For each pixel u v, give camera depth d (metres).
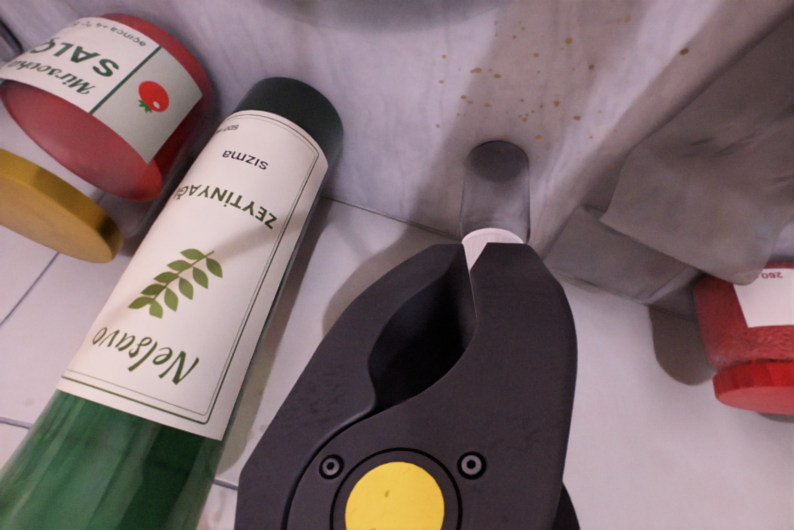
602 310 0.286
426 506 0.059
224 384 0.126
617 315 0.288
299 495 0.067
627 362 0.268
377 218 0.276
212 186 0.145
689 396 0.267
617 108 0.164
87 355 0.110
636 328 0.286
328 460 0.071
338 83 0.189
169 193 0.245
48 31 0.192
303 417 0.082
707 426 0.258
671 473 0.233
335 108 0.204
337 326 0.104
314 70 0.184
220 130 0.170
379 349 0.097
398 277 0.122
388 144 0.219
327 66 0.181
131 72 0.153
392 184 0.248
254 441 0.189
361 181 0.252
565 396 0.068
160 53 0.165
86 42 0.148
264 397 0.201
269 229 0.152
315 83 0.191
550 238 0.258
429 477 0.063
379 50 0.168
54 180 0.129
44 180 0.127
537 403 0.068
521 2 0.136
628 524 0.210
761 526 0.230
